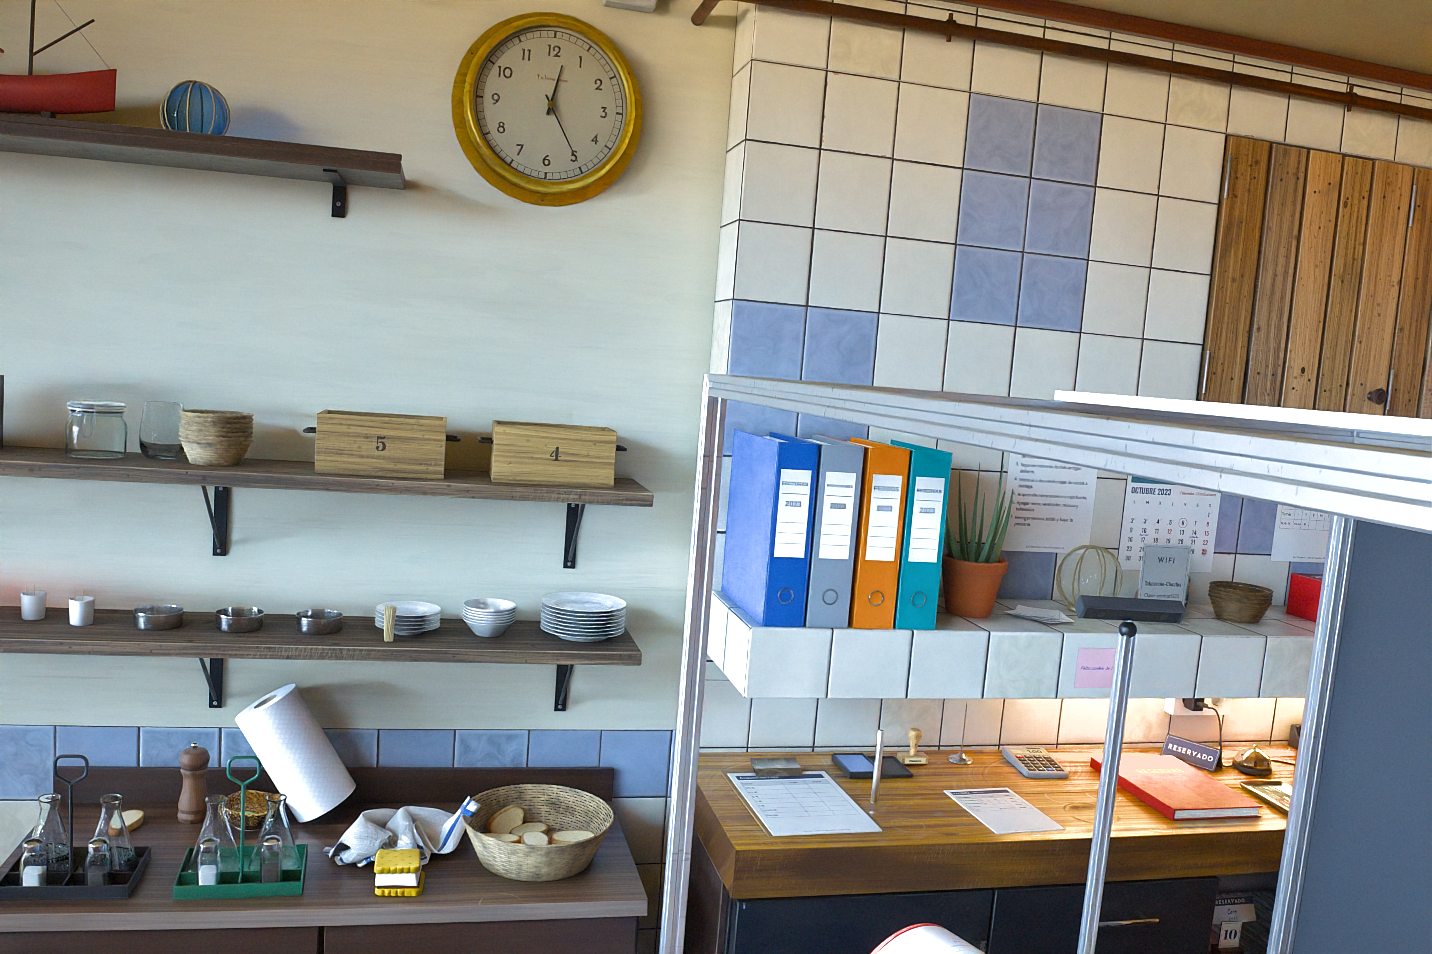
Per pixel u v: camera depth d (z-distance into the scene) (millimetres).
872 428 2221
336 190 2074
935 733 2501
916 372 2228
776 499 1884
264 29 2016
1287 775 2497
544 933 1879
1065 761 2491
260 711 2022
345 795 2091
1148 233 2312
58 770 2068
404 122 2092
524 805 2267
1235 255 2352
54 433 2015
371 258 2108
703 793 2148
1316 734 1856
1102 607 1703
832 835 1995
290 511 2128
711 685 2365
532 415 2212
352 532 2159
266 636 1975
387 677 2207
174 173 2010
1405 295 2467
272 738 2031
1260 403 2411
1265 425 1766
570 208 2182
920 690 1980
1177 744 2562
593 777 2313
